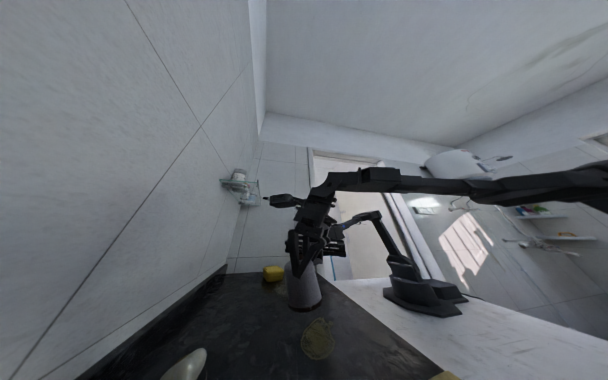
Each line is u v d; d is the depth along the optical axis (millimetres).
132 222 163
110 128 129
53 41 92
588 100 1174
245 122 627
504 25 841
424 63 1030
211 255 428
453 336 294
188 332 237
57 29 93
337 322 264
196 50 234
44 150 94
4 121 79
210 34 268
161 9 163
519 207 1356
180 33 196
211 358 188
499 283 861
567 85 1180
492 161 1648
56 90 96
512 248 1072
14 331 92
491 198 199
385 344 212
